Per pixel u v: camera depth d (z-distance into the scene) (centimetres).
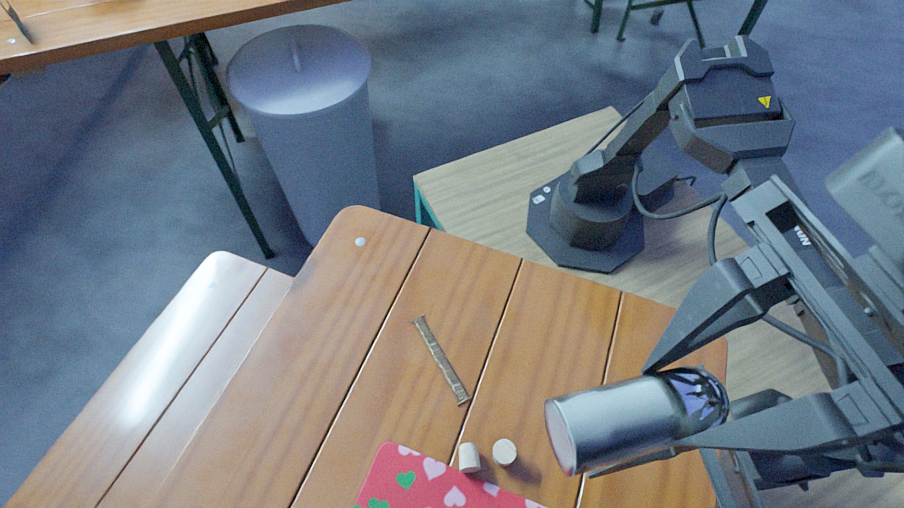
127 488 74.8
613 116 105.5
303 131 110.8
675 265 84.7
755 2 154.8
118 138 182.1
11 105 191.6
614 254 84.7
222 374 84.7
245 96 106.6
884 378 21.0
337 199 132.8
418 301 59.1
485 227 88.7
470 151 180.3
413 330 57.0
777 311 80.0
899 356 32.7
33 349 136.4
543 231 87.3
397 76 203.8
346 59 113.0
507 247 86.4
